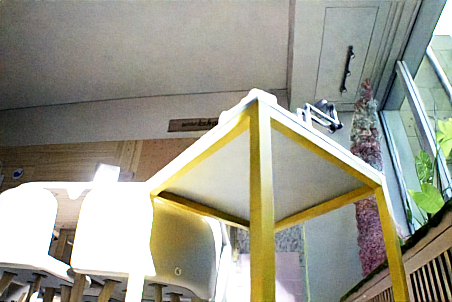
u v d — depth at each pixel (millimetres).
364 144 3308
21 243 1124
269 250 550
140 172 4082
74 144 4479
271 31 3842
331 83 3896
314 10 3074
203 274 1197
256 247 553
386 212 943
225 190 1111
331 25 3207
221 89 4714
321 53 3523
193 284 1143
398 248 884
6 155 4534
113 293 1592
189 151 924
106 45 4073
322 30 3266
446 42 4908
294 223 1259
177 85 4672
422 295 1319
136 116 4683
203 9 3621
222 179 1049
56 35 3920
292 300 2951
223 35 3922
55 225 1669
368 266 2714
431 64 4575
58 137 4649
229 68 4372
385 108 4206
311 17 3144
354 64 3619
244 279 3132
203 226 1250
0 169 4347
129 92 4814
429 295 1256
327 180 1032
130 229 1102
